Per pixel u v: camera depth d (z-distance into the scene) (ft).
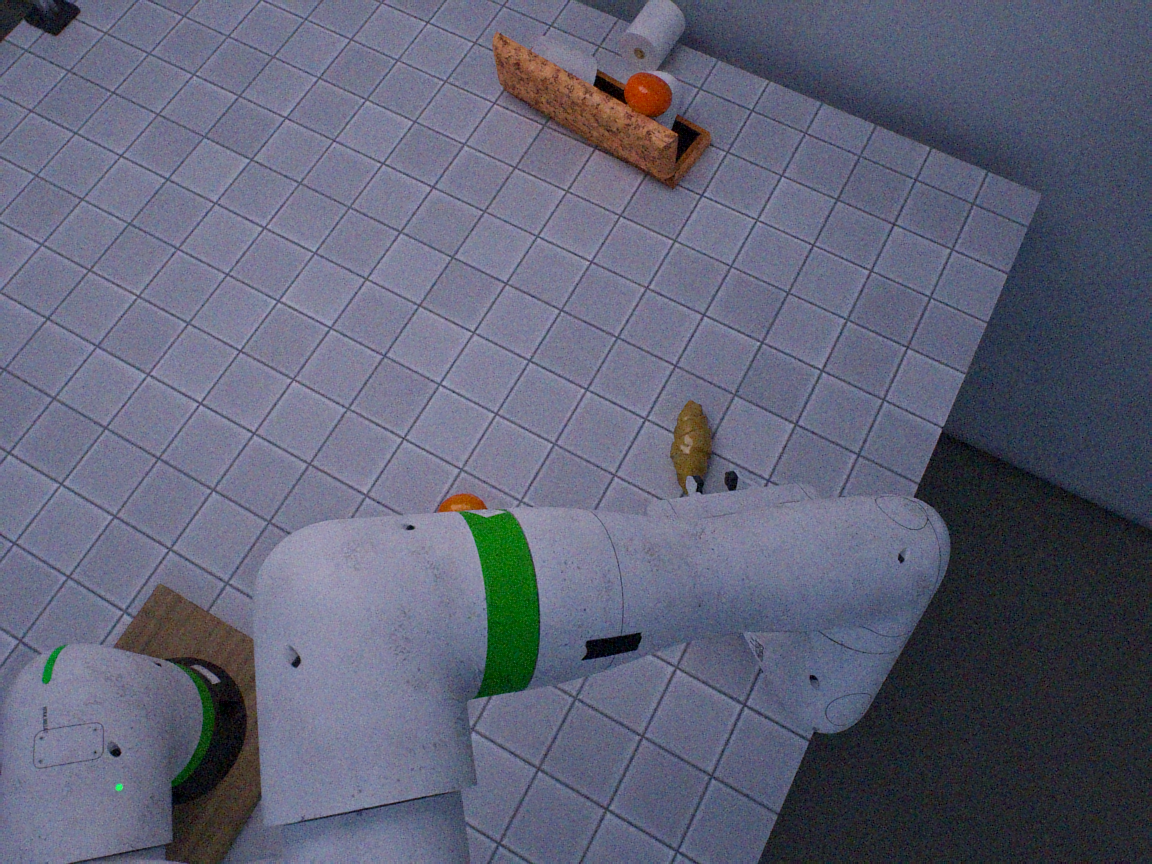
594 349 3.743
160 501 3.504
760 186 4.042
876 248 3.920
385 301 3.831
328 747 1.526
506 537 1.804
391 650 1.609
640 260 3.901
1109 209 4.156
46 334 3.778
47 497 3.512
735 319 3.793
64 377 3.704
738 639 3.301
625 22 4.404
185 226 3.974
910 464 3.550
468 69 4.298
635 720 3.197
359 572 1.654
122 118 4.197
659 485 3.522
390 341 3.760
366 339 3.764
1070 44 3.566
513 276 3.874
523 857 3.035
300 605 1.622
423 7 4.445
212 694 3.000
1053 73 3.710
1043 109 3.879
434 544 1.740
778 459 3.560
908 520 2.247
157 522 3.473
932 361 3.717
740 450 3.575
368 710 1.552
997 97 3.943
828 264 3.891
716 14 4.334
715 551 2.018
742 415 3.630
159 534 3.455
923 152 4.109
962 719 5.879
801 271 3.878
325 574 1.646
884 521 2.218
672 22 4.148
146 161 4.106
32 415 3.641
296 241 3.943
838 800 5.701
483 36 4.374
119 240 3.949
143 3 4.462
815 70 4.324
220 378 3.699
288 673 1.591
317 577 1.643
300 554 1.686
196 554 3.426
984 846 5.599
